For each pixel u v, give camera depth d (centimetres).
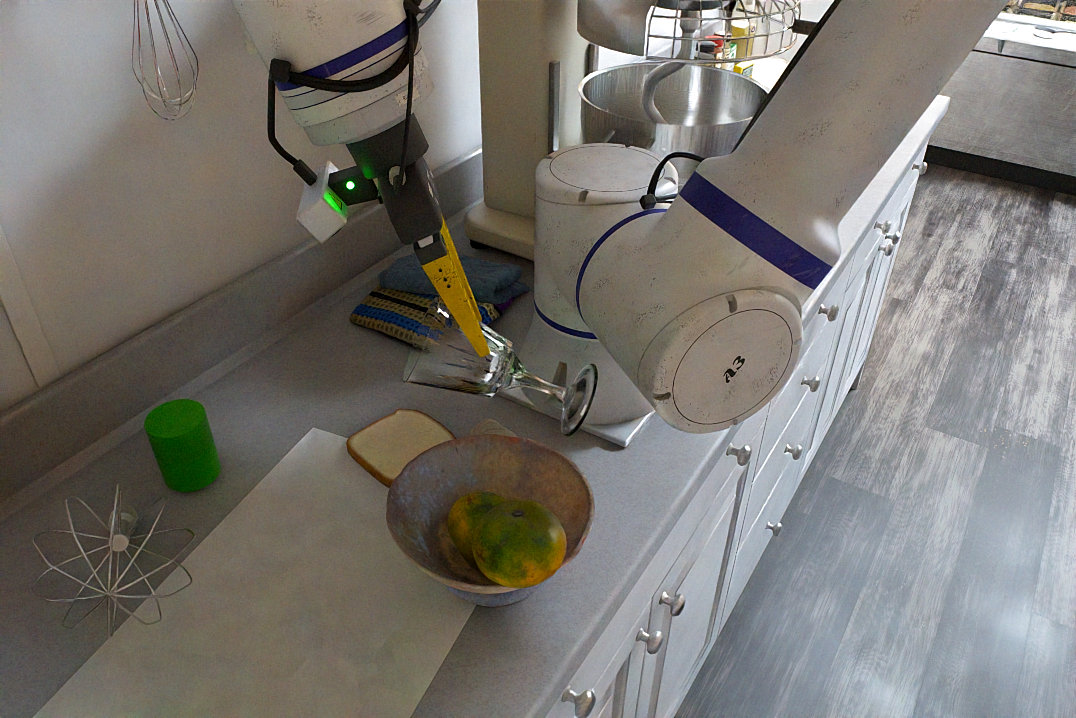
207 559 83.7
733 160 74.2
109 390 95.8
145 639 75.9
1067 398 251.3
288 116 108.4
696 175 75.7
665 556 103.6
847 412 245.8
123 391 97.5
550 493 83.5
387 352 113.1
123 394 97.6
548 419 101.9
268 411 102.9
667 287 74.1
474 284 116.1
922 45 66.6
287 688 72.0
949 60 67.9
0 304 83.6
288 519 88.2
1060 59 343.6
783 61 414.0
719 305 70.4
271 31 50.3
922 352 270.8
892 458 229.6
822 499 216.9
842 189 71.4
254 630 76.9
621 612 93.9
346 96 52.0
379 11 51.2
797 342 77.1
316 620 77.9
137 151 91.4
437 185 137.4
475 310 69.3
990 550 202.5
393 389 106.6
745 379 76.6
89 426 95.0
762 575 196.7
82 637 76.0
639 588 97.5
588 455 96.6
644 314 74.7
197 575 82.0
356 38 50.7
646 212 83.2
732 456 119.5
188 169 97.9
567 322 94.8
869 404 248.9
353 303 123.2
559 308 94.5
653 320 73.6
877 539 205.6
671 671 135.3
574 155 93.6
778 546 203.9
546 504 83.5
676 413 75.7
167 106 92.8
